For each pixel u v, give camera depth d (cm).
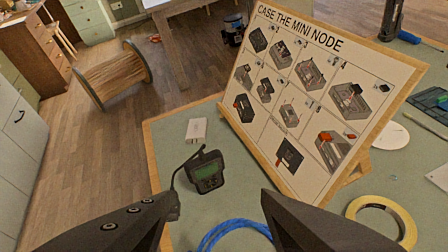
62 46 380.4
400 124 61.6
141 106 223.3
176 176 64.2
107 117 221.8
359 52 40.5
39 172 187.7
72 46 344.1
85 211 153.5
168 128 78.3
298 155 50.9
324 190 45.3
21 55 237.8
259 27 63.2
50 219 154.4
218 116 77.6
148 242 11.1
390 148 56.5
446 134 57.0
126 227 8.6
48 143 211.9
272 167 57.5
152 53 299.0
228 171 62.1
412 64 34.0
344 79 42.7
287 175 53.4
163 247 51.5
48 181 178.8
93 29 344.3
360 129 40.0
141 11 379.9
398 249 6.8
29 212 161.7
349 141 41.5
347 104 42.0
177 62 209.4
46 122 236.6
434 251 41.7
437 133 56.9
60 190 170.2
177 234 52.9
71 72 308.2
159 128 79.2
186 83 224.0
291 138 52.7
